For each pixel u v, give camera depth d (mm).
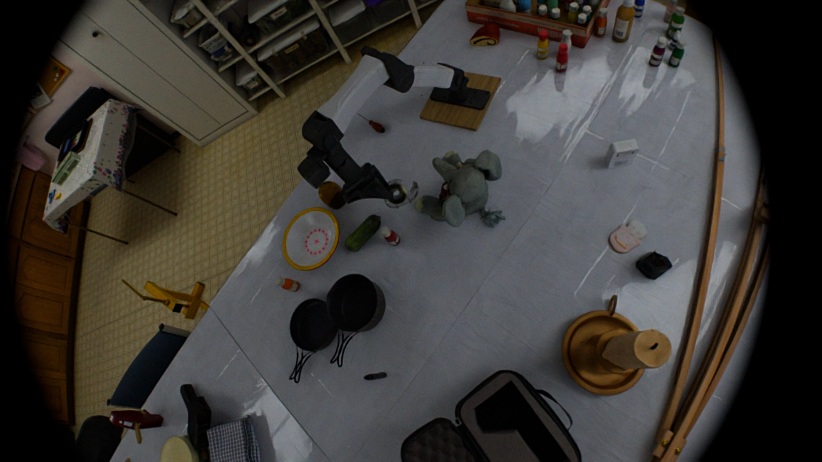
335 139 755
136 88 2140
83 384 2478
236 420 976
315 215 1141
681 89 867
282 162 2385
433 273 965
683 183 797
